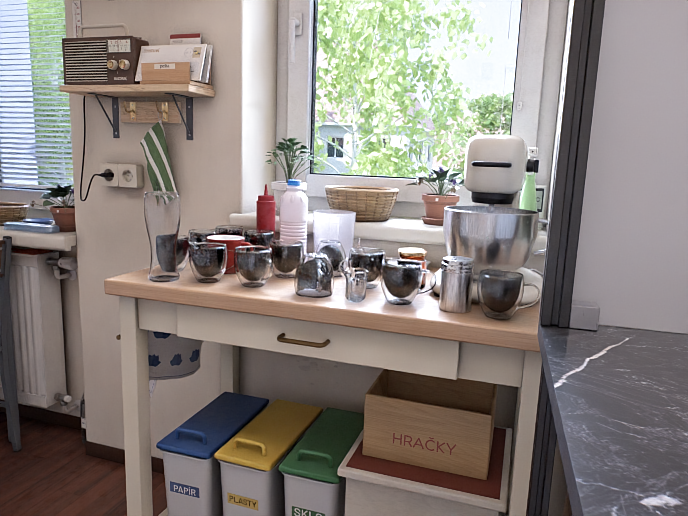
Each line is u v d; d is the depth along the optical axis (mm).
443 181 1575
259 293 1174
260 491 1312
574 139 785
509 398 1533
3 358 2017
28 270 2057
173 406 1911
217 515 1419
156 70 1585
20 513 1726
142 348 1315
